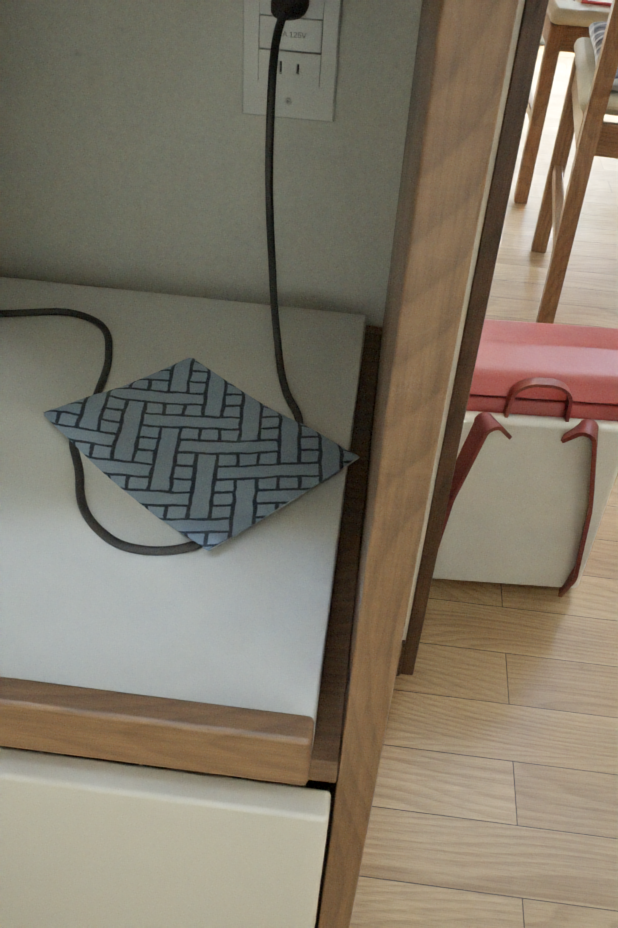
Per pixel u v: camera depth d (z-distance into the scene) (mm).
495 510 1108
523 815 956
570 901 889
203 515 545
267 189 616
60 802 474
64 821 486
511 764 1003
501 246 2006
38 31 677
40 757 474
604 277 1919
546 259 1969
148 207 755
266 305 751
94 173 742
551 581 1181
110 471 574
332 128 698
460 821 947
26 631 476
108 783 465
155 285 800
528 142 2099
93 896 537
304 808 461
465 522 1123
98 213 763
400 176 715
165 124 710
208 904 527
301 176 724
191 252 776
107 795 464
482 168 262
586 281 1900
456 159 261
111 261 790
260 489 565
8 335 694
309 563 525
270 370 677
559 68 3098
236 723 426
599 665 1117
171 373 663
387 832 933
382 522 351
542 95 2032
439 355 302
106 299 744
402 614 382
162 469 581
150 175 737
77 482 560
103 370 656
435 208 271
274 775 440
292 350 700
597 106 1439
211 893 518
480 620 1162
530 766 1002
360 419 682
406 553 360
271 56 581
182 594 502
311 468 580
